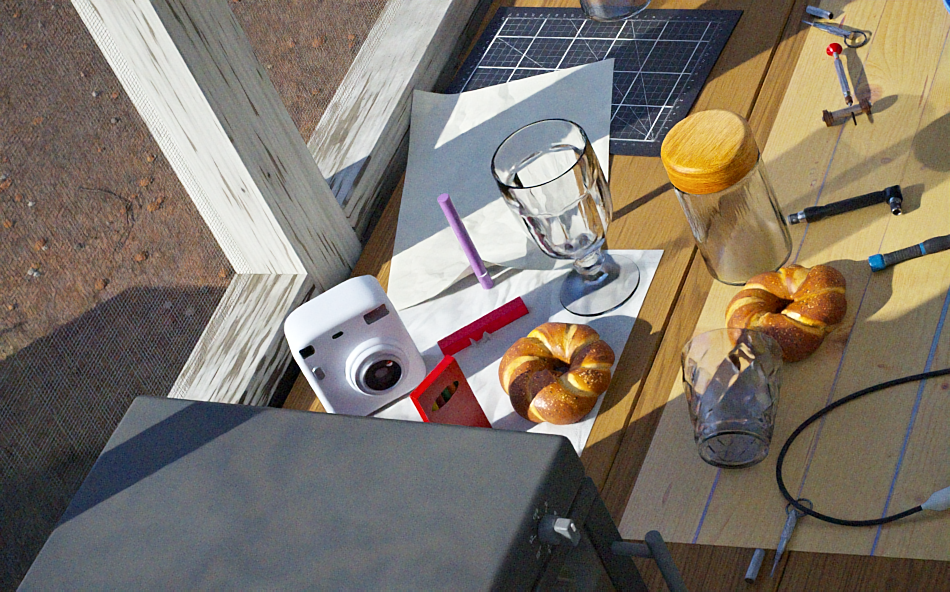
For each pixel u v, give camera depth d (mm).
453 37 2459
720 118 1969
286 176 2180
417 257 2230
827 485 1838
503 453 1567
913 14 2219
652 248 2118
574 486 1567
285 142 2177
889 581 1748
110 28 2036
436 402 1965
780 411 1914
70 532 1673
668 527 1868
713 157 1937
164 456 1694
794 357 1933
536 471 1544
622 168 2215
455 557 1515
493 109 2352
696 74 2273
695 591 1812
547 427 2001
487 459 1569
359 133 2349
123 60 2065
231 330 2197
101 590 1617
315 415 1665
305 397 2148
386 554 1540
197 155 2136
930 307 1935
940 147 2071
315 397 2143
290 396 2157
